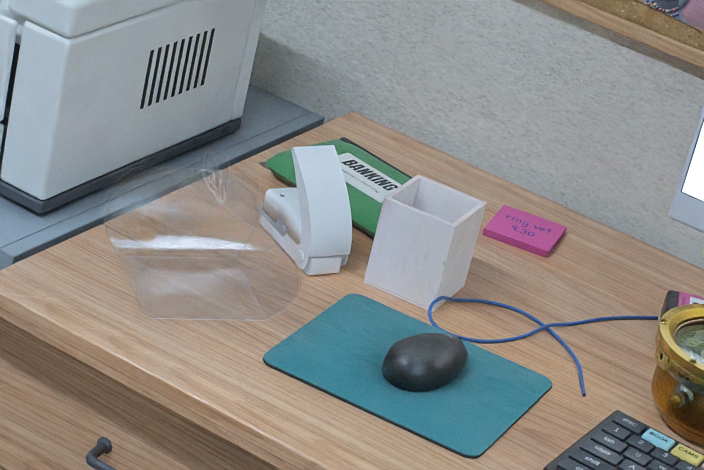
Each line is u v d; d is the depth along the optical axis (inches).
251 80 102.58
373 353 78.29
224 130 94.84
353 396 75.20
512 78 94.79
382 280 83.07
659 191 92.49
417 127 98.27
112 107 85.80
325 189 82.77
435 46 96.46
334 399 75.04
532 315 84.07
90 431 78.09
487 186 94.35
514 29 94.00
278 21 100.71
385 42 97.84
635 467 73.70
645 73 91.18
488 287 85.46
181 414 73.79
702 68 89.66
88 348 75.26
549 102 94.14
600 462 73.61
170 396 73.82
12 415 80.07
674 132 91.26
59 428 78.92
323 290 82.24
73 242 81.42
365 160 91.22
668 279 89.70
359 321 80.28
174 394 73.69
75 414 78.25
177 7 86.96
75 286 78.37
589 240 91.53
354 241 86.63
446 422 74.94
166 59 87.84
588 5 91.02
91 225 85.53
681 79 90.34
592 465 73.37
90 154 85.85
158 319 77.49
